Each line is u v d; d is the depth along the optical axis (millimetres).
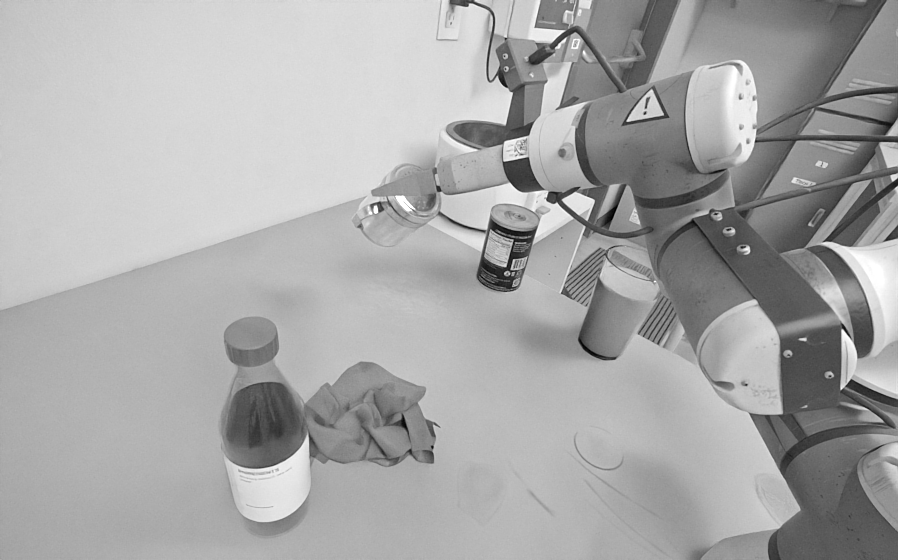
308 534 384
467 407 527
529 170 350
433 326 637
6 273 528
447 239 851
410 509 416
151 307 577
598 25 1731
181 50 560
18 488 379
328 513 401
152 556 353
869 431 318
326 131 797
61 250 559
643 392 595
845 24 2087
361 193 946
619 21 1872
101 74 510
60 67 482
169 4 530
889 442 309
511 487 451
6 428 419
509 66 341
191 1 545
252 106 667
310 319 608
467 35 976
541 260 1364
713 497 479
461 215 910
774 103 2341
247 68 635
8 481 383
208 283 634
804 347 199
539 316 697
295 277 679
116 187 574
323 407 471
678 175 280
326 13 691
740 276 230
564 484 463
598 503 452
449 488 440
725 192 290
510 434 505
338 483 426
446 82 995
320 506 405
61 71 484
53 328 524
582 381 594
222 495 399
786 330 198
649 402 581
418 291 700
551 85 1402
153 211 624
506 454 482
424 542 394
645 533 433
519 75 337
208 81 602
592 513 442
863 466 295
